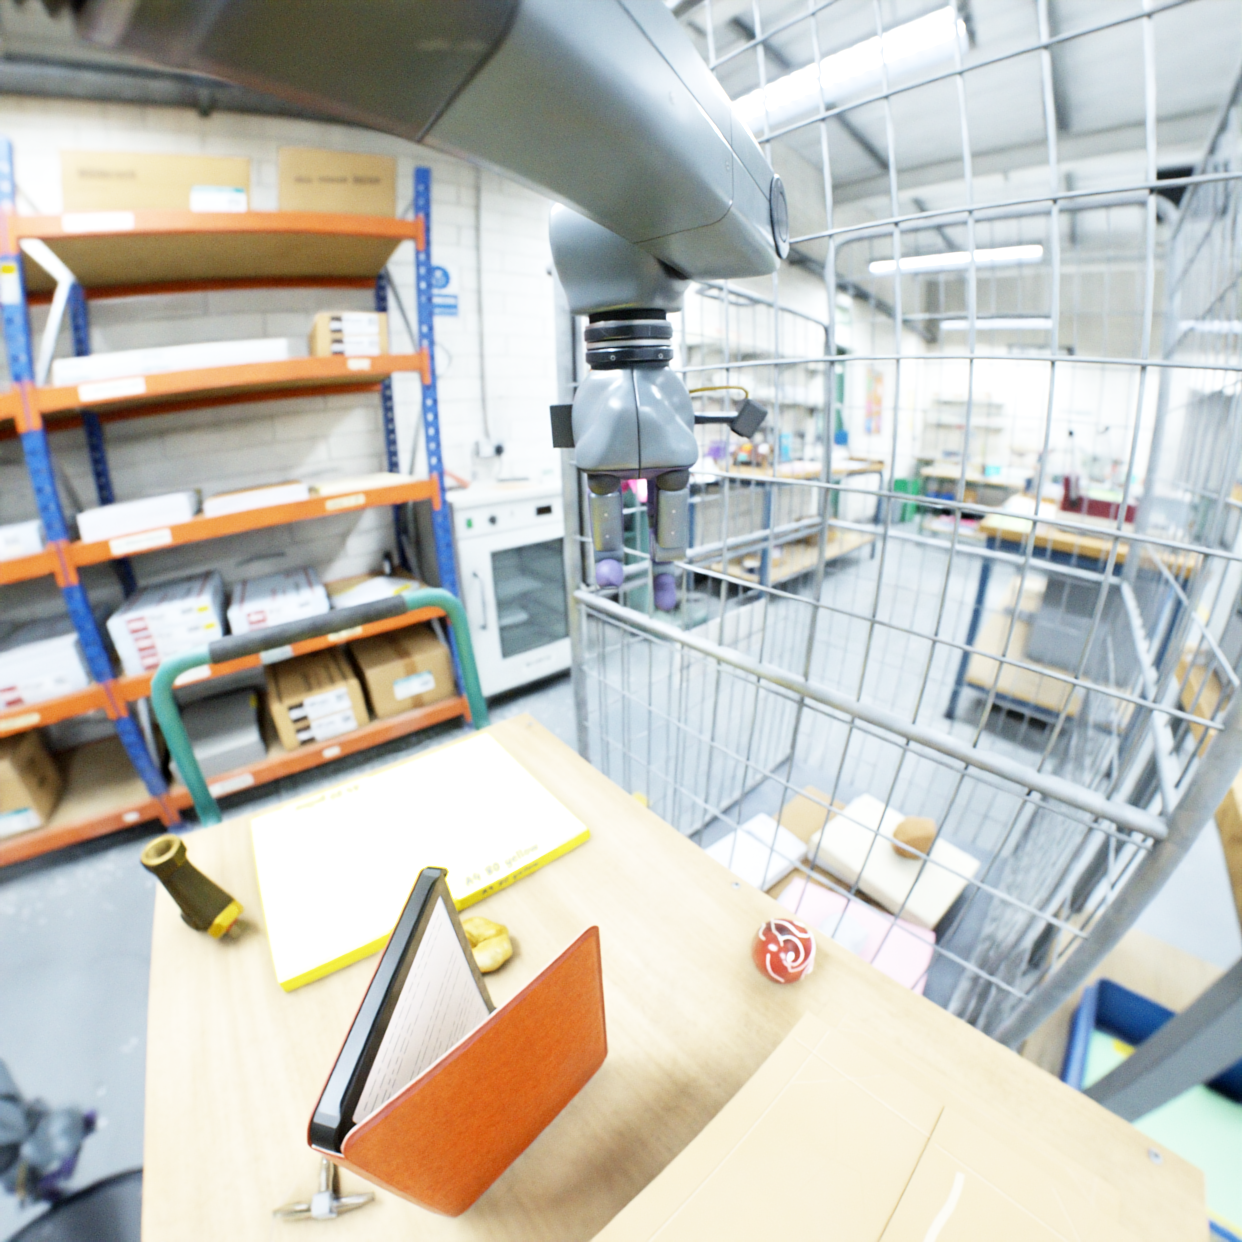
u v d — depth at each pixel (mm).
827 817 422
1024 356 221
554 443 324
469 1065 128
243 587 1551
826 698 396
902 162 3128
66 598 918
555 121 94
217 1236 115
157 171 810
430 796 465
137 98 936
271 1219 128
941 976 653
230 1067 198
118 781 1203
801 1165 139
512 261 2119
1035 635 1689
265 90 63
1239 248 218
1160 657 1067
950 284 5386
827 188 282
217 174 912
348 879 354
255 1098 184
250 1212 129
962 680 1670
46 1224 228
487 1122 144
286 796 1446
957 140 2613
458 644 629
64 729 1329
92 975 704
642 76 92
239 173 948
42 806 960
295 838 392
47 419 1066
